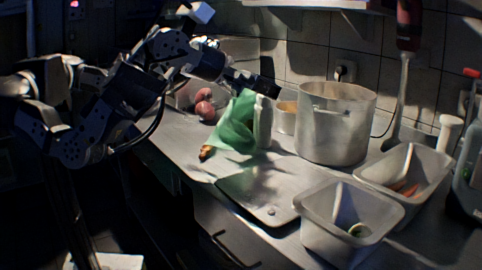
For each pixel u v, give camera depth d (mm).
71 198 693
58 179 642
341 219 582
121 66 391
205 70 462
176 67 458
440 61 829
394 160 715
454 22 749
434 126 895
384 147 933
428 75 878
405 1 726
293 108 1183
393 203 493
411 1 740
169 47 412
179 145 957
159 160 1000
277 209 614
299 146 899
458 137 775
